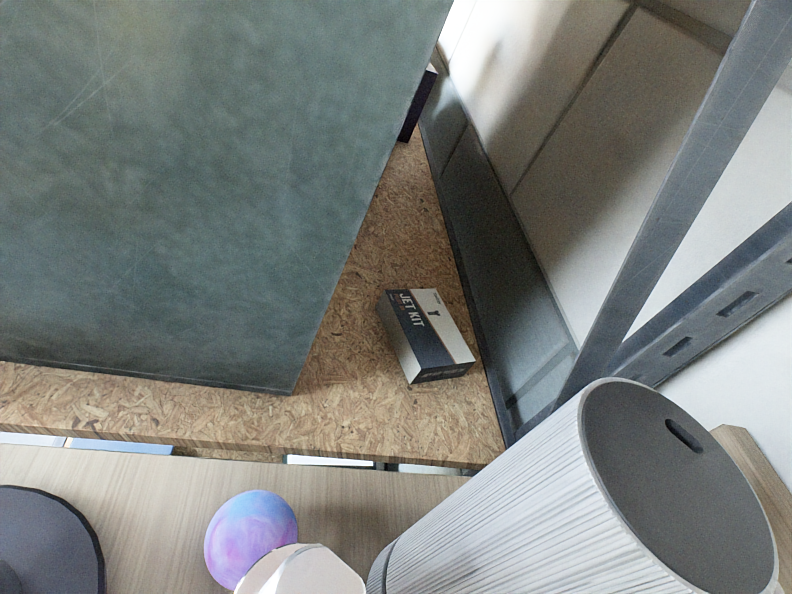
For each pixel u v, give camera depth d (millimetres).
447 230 594
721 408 257
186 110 174
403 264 503
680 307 270
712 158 161
